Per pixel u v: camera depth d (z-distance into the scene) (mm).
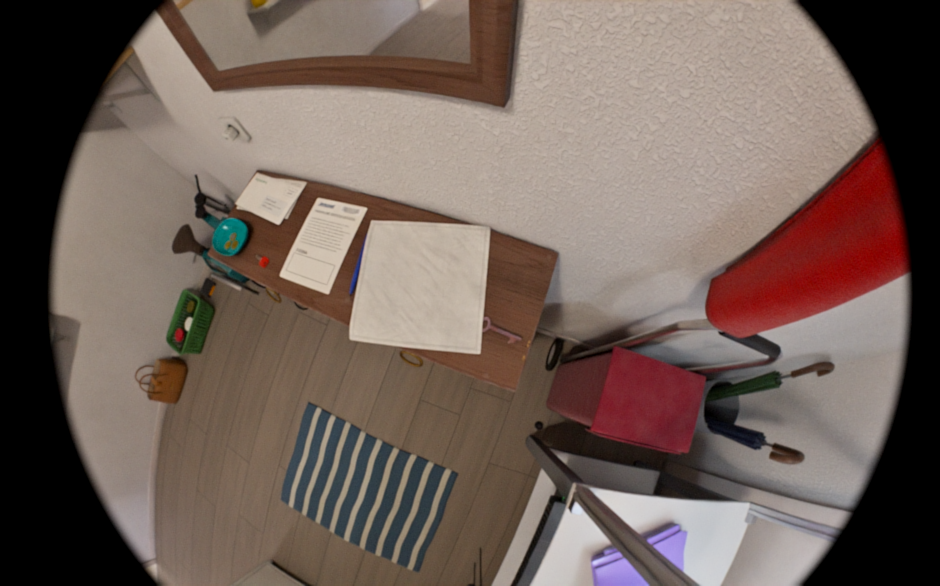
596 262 590
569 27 193
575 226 502
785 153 186
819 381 502
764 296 265
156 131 586
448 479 1159
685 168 286
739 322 319
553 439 1213
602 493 529
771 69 127
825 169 162
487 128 360
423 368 1304
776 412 643
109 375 748
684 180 303
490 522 1102
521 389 1278
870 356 327
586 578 464
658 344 922
